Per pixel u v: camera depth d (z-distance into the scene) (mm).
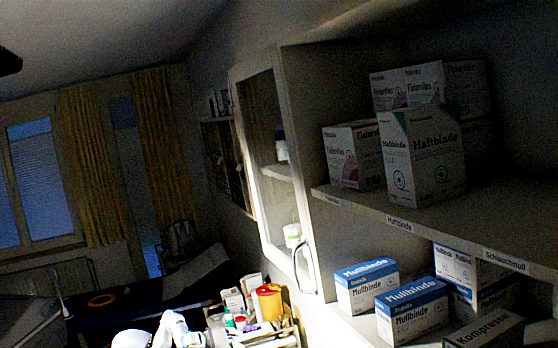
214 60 3179
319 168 981
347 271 967
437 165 674
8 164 4218
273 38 1899
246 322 2589
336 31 823
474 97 767
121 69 4240
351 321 914
